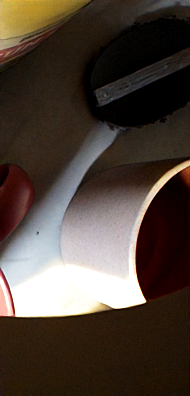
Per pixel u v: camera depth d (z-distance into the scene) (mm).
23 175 179
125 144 268
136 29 249
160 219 284
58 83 249
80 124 257
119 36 253
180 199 269
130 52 254
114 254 204
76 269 248
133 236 191
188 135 279
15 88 242
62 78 249
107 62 251
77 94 253
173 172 190
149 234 284
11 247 260
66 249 252
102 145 264
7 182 171
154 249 288
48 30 173
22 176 178
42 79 246
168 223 284
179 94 265
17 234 260
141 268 288
